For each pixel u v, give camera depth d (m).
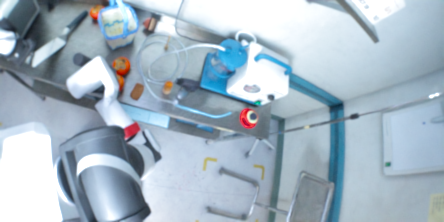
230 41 0.704
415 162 0.697
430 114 0.654
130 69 0.714
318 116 1.642
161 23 0.817
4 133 0.150
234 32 0.877
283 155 1.952
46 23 0.525
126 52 0.716
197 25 0.838
